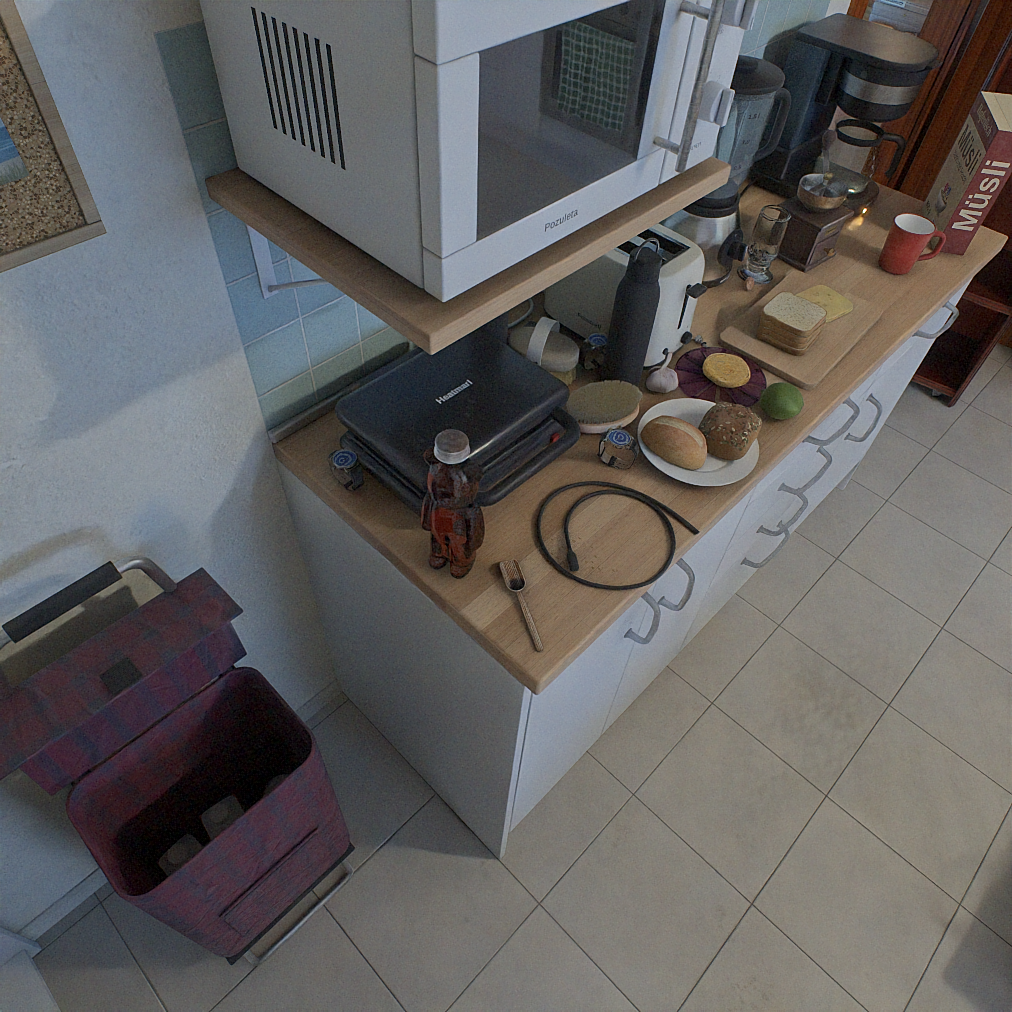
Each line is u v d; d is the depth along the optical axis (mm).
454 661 1146
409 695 1450
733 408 1217
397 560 1084
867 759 1852
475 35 566
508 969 1536
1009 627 2115
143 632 1018
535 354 1271
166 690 1164
